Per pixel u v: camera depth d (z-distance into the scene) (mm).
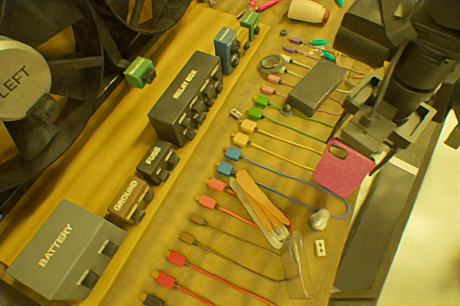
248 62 700
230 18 777
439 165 532
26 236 499
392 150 363
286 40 749
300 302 455
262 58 705
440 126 591
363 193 1305
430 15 257
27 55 309
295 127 616
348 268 1058
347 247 1108
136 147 584
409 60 288
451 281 436
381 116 305
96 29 420
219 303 456
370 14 279
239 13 806
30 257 391
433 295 427
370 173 420
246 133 610
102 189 540
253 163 571
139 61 510
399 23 255
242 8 816
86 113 470
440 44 268
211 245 500
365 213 1158
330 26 774
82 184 546
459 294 428
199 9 798
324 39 749
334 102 648
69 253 393
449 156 541
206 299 459
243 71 691
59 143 454
